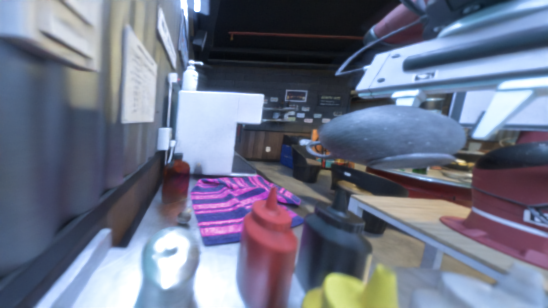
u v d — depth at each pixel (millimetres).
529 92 97
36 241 135
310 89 2767
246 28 1780
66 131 171
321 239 169
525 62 100
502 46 107
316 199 1532
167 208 396
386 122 120
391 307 74
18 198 121
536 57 98
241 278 175
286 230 155
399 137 114
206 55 2280
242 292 172
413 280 206
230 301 172
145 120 381
